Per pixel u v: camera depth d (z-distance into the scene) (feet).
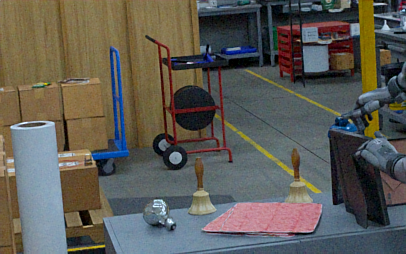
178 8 31.678
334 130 9.567
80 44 31.342
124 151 28.473
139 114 31.865
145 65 31.782
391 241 9.192
